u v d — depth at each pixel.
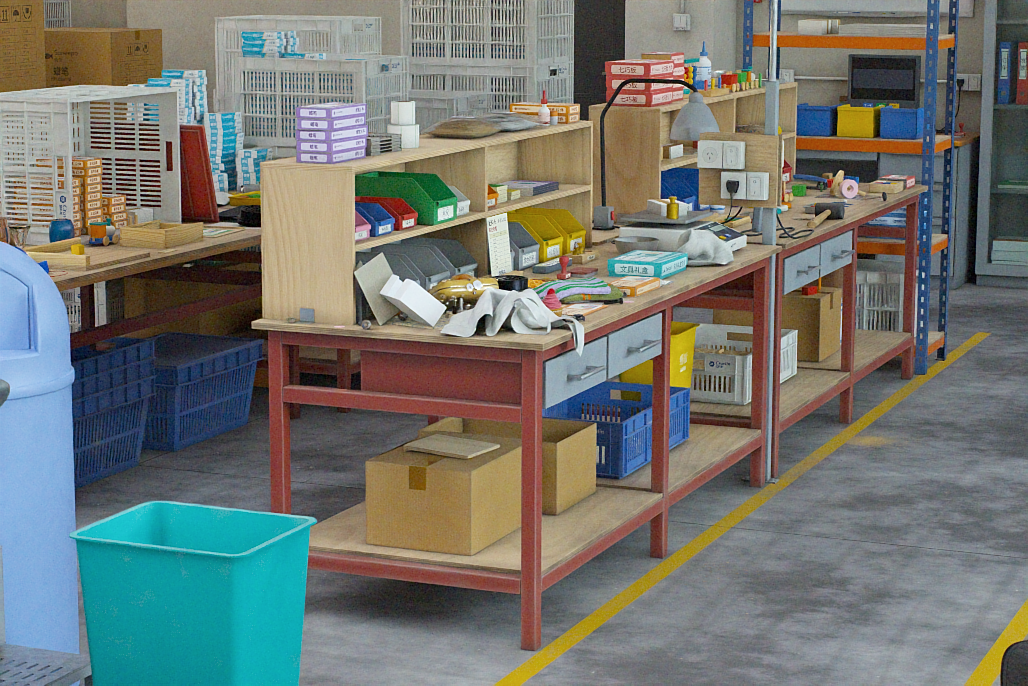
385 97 9.344
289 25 9.848
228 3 13.762
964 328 10.515
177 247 7.470
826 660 5.618
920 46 9.166
